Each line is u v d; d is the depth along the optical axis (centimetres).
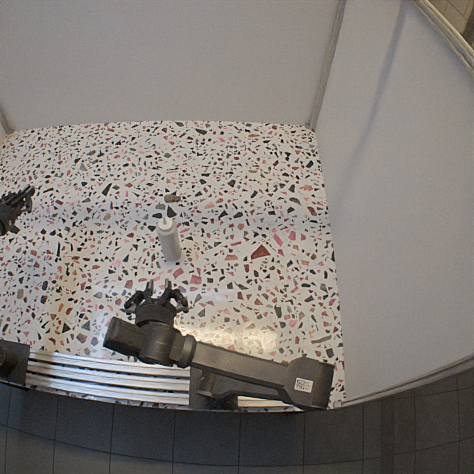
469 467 134.5
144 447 143.7
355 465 141.1
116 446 142.7
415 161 60.3
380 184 77.5
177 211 119.6
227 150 133.7
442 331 49.4
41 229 114.4
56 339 96.3
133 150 132.6
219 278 108.5
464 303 44.1
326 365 57.8
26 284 104.2
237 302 105.0
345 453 144.4
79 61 111.7
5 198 84.0
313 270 110.8
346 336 97.0
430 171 54.9
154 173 127.2
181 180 126.0
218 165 129.9
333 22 99.0
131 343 55.2
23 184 124.0
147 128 138.8
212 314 103.0
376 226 79.9
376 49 73.3
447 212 49.9
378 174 78.5
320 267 111.4
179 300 71.4
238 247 113.8
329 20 98.5
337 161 111.1
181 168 128.7
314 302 105.7
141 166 128.7
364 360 81.7
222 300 105.2
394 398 157.5
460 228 46.2
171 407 89.3
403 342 62.7
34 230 114.1
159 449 143.8
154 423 149.9
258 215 119.9
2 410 143.8
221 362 53.7
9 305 100.1
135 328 56.5
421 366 54.5
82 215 117.7
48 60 109.1
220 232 116.2
